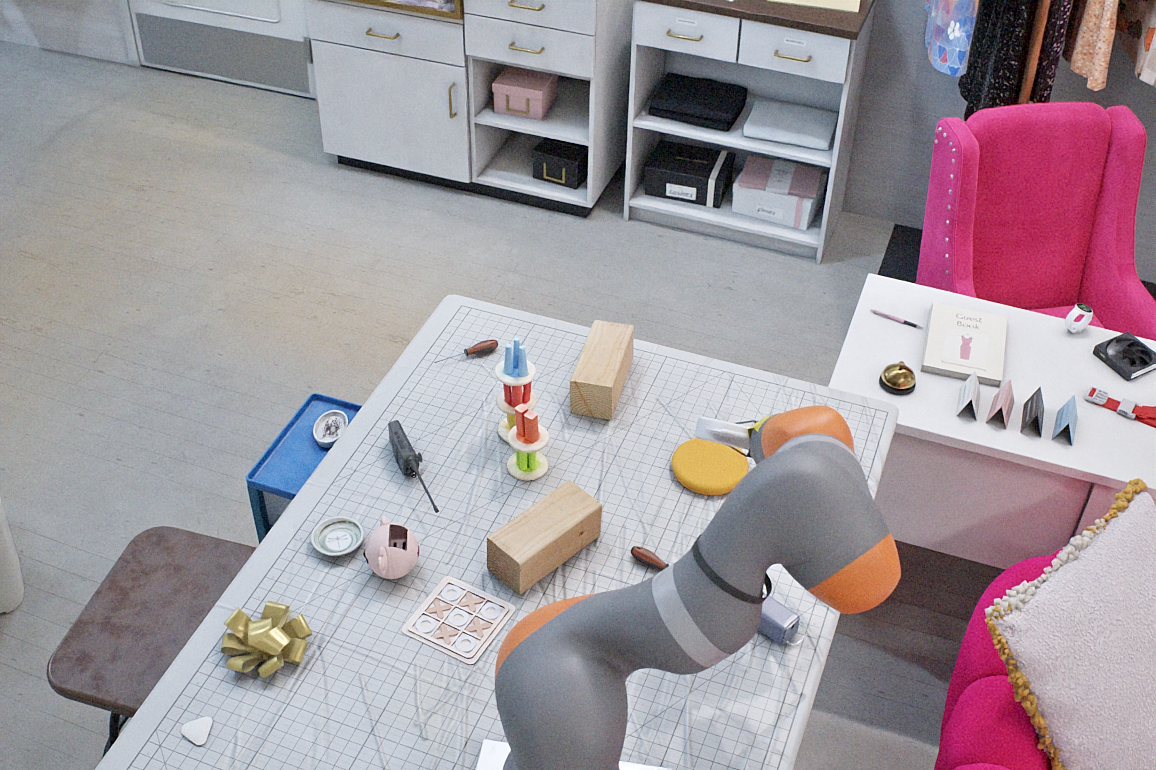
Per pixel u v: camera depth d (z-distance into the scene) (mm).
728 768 2097
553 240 4817
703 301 4560
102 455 3948
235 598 2341
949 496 3106
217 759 2091
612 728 1672
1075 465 2901
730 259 4747
